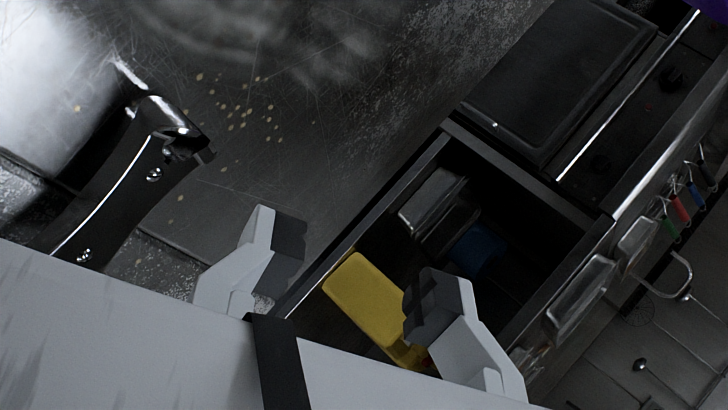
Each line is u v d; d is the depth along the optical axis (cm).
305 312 188.5
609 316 234.6
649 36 175.2
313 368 12.2
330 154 35.8
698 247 244.8
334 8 28.5
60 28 19.3
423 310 17.3
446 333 17.4
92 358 10.1
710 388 218.9
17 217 22.5
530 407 14.4
